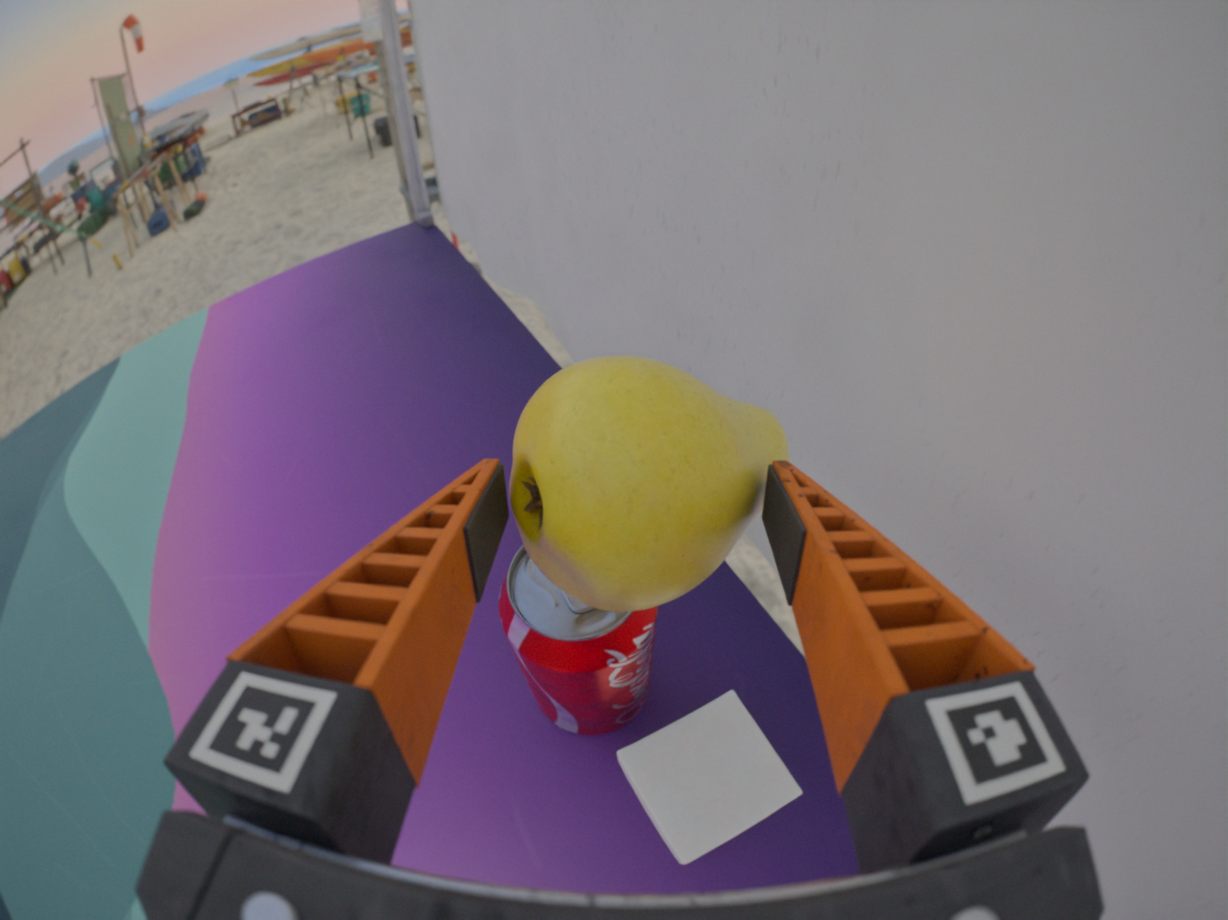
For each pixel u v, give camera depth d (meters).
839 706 0.080
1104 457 0.107
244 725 0.057
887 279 0.171
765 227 0.223
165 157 3.548
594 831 0.234
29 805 0.177
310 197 3.290
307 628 0.078
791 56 0.159
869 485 0.214
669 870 0.218
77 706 0.251
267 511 0.380
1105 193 0.077
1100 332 0.095
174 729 0.256
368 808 0.060
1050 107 0.079
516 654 0.209
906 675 0.075
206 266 2.717
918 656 0.073
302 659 0.081
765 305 0.247
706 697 0.282
